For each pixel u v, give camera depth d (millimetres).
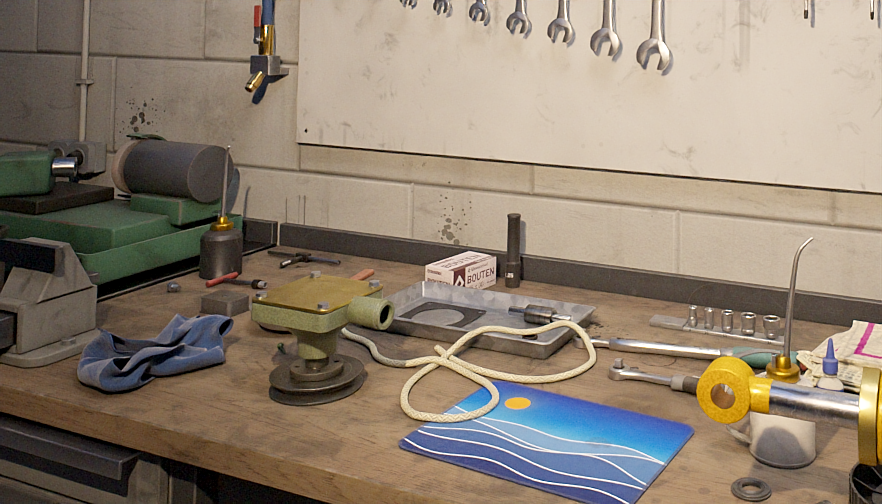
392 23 1849
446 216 1807
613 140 1651
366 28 1874
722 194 1589
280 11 1990
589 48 1676
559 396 1179
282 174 1972
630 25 1646
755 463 1013
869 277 1488
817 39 1514
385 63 1852
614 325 1467
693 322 1449
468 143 1769
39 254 1290
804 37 1522
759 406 844
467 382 1225
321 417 1110
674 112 1607
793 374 1025
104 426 1116
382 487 955
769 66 1544
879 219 1485
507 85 1740
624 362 1308
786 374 1023
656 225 1634
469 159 1791
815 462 1018
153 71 2134
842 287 1504
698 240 1603
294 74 1969
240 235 1718
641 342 1343
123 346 1250
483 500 924
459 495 933
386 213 1863
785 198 1546
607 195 1674
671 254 1621
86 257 1579
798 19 1527
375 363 1287
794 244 1537
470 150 1767
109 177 2178
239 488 1231
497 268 1735
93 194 1910
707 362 1314
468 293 1560
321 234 1900
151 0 2144
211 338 1294
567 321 1373
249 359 1293
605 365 1295
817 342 1405
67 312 1319
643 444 1049
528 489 948
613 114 1652
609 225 1670
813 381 1233
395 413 1125
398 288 1648
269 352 1322
